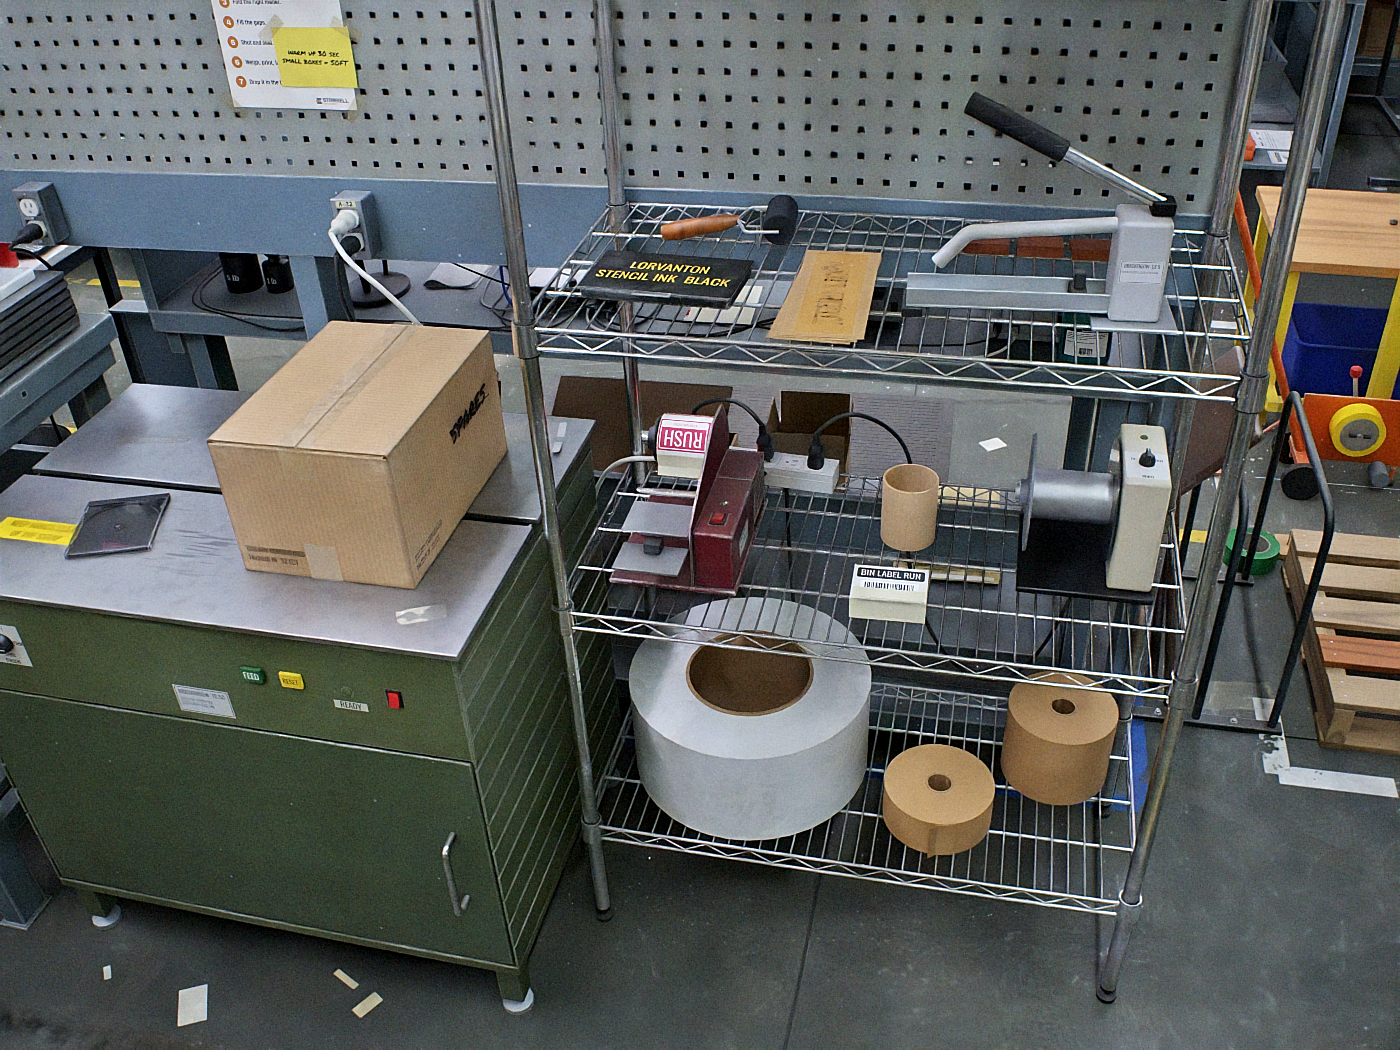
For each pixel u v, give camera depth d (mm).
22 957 2194
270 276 2383
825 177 1824
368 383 1749
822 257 1696
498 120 1418
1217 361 2550
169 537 1842
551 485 1703
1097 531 1896
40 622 1771
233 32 1902
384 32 1850
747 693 2253
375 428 1650
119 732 1875
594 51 1796
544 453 1672
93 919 2247
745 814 2001
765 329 2181
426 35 1838
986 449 3453
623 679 2493
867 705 2050
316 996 2113
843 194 1833
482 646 1704
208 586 1739
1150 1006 2029
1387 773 2416
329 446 1618
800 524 2331
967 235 1492
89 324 2236
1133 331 1482
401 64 1874
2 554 1825
